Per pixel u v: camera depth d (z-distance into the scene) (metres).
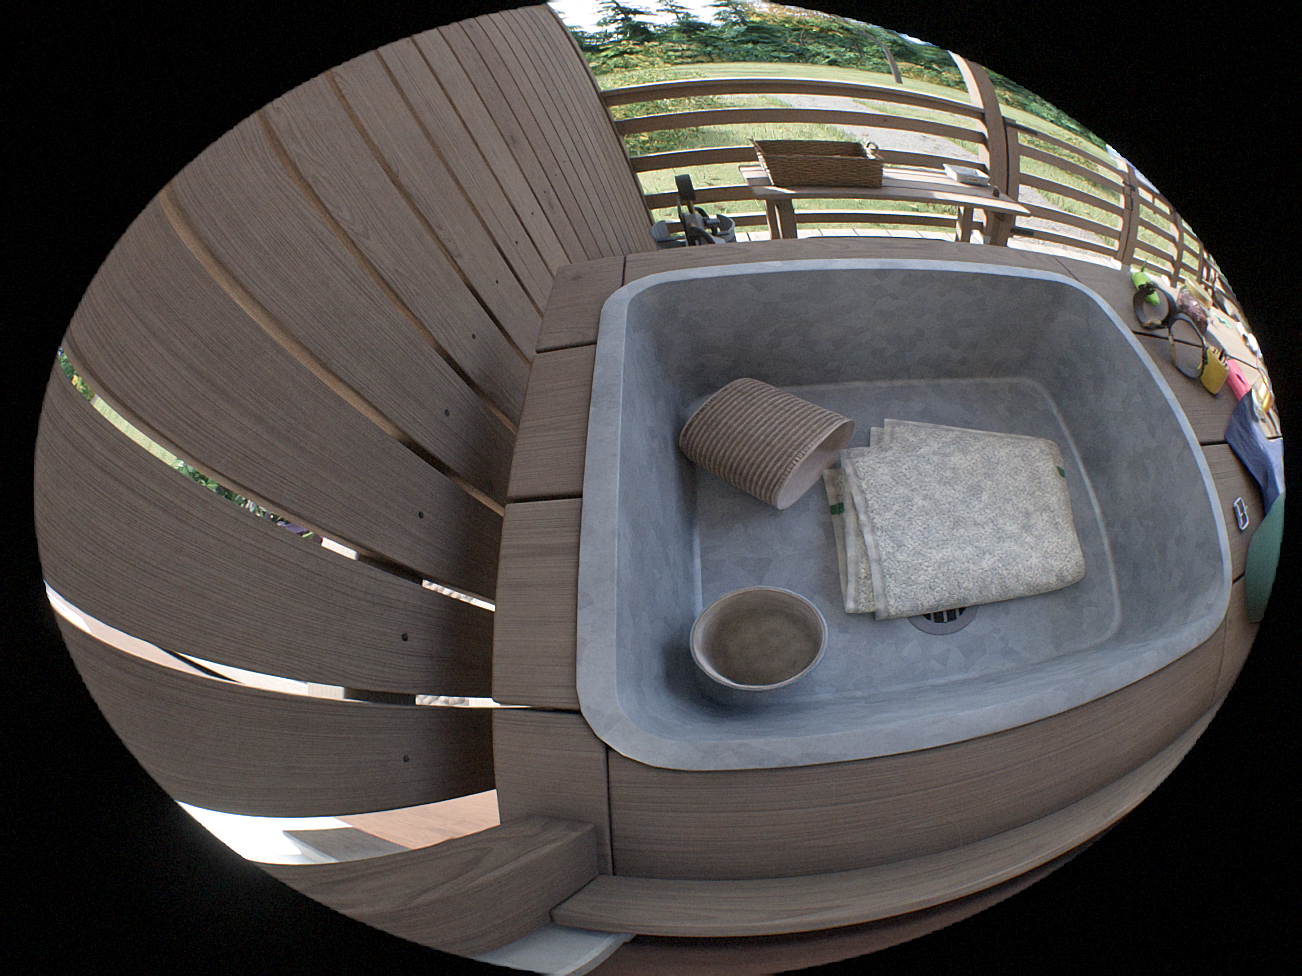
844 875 0.138
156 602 0.114
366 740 0.216
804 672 0.266
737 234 1.791
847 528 0.387
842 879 0.132
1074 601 0.325
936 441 0.421
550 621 0.252
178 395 0.137
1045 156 0.882
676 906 0.120
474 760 0.311
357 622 0.247
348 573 0.250
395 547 0.298
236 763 0.114
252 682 0.881
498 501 0.446
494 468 0.446
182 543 0.139
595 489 0.283
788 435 0.381
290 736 0.162
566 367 0.341
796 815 0.175
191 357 0.142
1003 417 0.430
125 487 0.107
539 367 0.347
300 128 0.132
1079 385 0.365
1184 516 0.218
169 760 0.068
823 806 0.175
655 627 0.301
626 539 0.280
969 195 1.085
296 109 0.106
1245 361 0.201
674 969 0.059
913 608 0.345
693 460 0.434
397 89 0.204
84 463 0.079
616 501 0.277
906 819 0.158
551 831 0.167
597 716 0.219
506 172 0.469
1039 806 0.132
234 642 0.155
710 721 0.272
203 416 0.155
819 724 0.226
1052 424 0.413
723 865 0.163
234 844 0.066
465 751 0.305
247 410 0.185
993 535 0.346
